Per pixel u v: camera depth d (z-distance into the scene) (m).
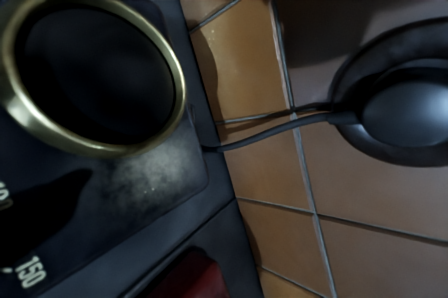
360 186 0.166
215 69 0.217
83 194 0.099
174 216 0.206
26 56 0.084
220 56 0.208
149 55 0.119
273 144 0.204
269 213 0.238
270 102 0.189
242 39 0.187
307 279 0.237
